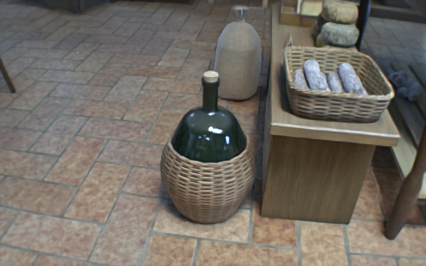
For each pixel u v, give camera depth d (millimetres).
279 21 1656
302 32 1542
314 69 1028
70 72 2156
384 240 1173
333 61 1154
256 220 1246
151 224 1218
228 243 1161
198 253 1125
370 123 957
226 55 1789
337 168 1113
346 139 936
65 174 1404
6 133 1615
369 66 1098
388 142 924
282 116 971
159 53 2420
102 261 1082
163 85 2043
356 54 1132
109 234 1171
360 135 924
